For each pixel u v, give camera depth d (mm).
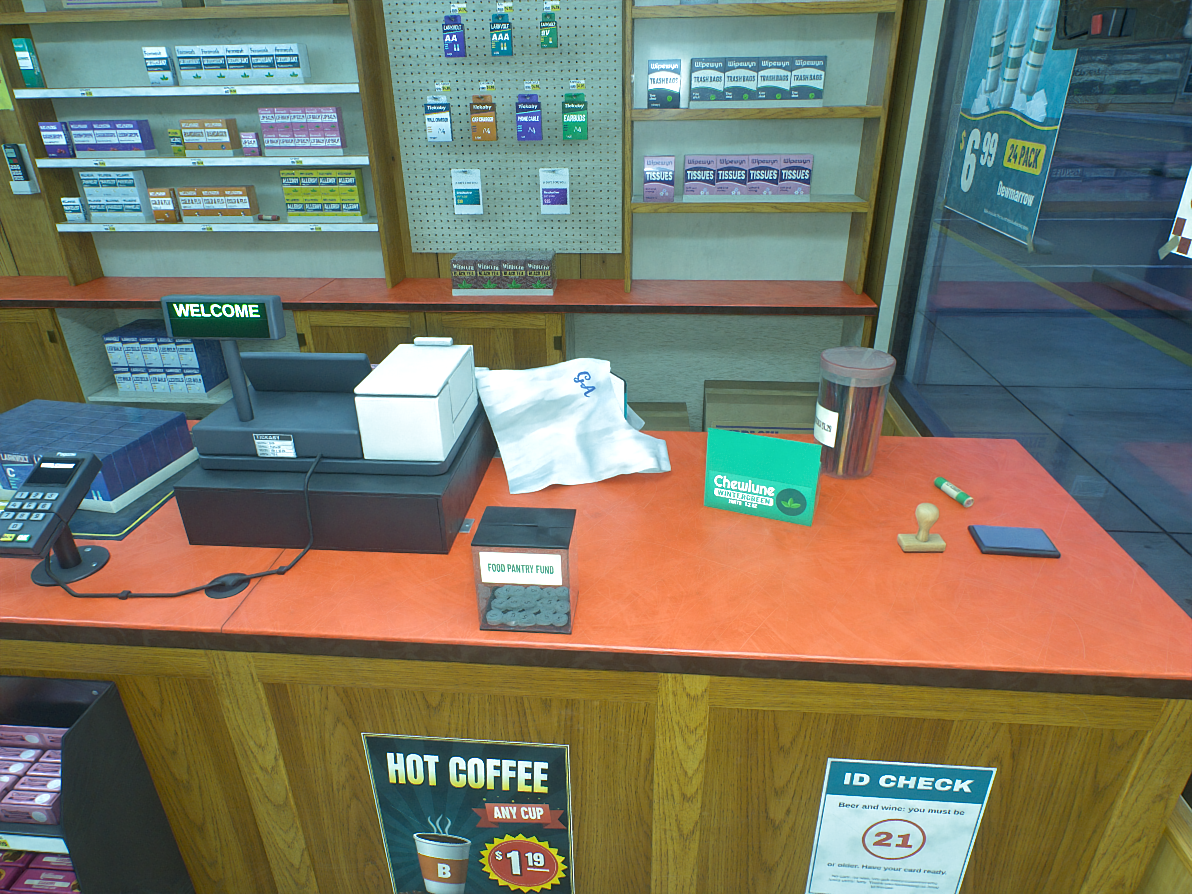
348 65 2517
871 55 2370
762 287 2613
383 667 1001
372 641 956
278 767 1105
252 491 1098
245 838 1194
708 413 2671
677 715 991
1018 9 1667
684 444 1445
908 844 1066
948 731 970
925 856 1074
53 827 998
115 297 2626
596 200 2627
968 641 928
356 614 994
